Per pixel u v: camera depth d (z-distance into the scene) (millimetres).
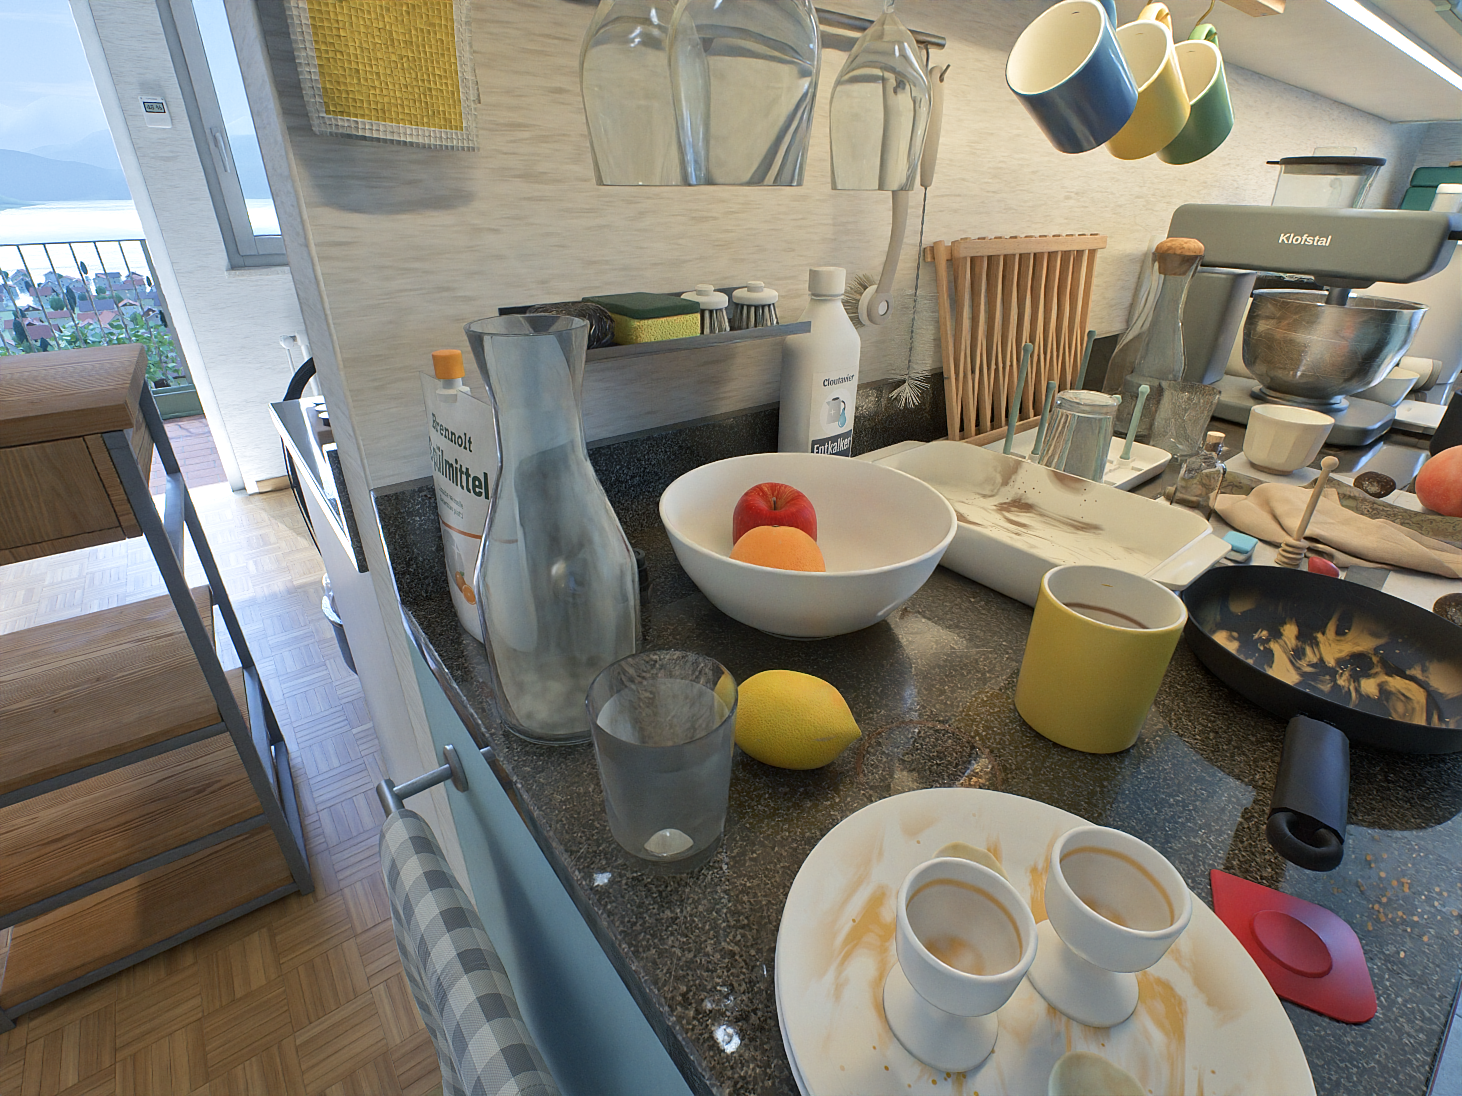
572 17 500
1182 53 695
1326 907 332
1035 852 340
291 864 1275
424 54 417
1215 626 542
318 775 1592
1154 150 671
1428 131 2059
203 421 4024
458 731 517
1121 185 1060
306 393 3039
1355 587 534
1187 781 405
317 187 445
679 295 643
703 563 467
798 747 382
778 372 760
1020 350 945
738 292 631
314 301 497
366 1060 1064
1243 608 559
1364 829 374
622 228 586
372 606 757
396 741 1026
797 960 284
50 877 1059
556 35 498
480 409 430
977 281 853
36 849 1104
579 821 376
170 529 1102
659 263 620
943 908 273
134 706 1101
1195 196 1233
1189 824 377
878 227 772
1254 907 330
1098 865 286
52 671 1177
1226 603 559
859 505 619
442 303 520
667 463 686
